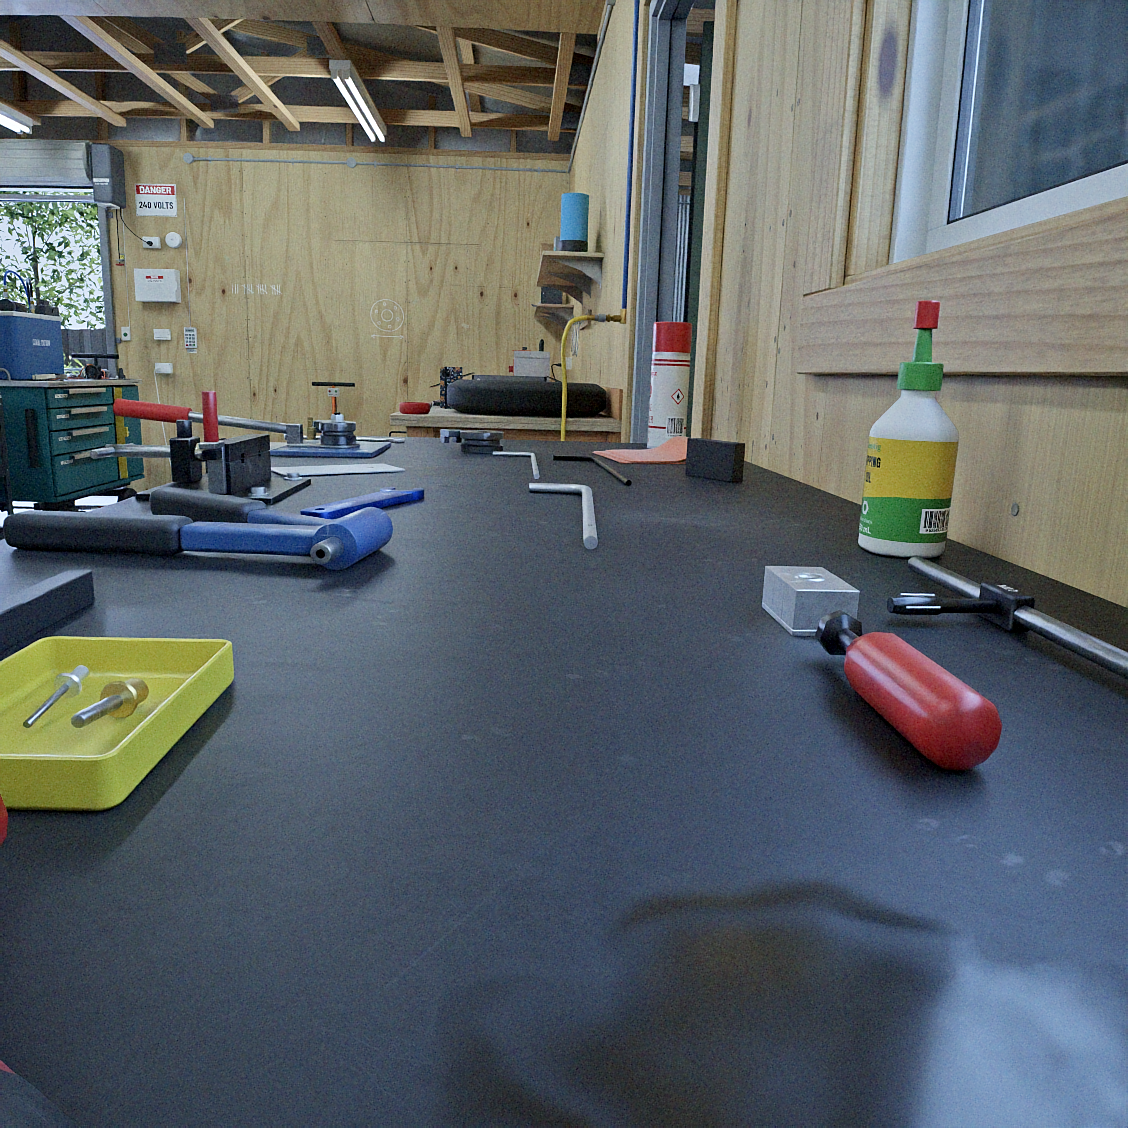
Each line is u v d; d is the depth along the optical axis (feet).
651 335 8.219
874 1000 0.513
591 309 13.481
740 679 1.081
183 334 20.658
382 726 0.903
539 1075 0.454
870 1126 0.422
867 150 2.833
